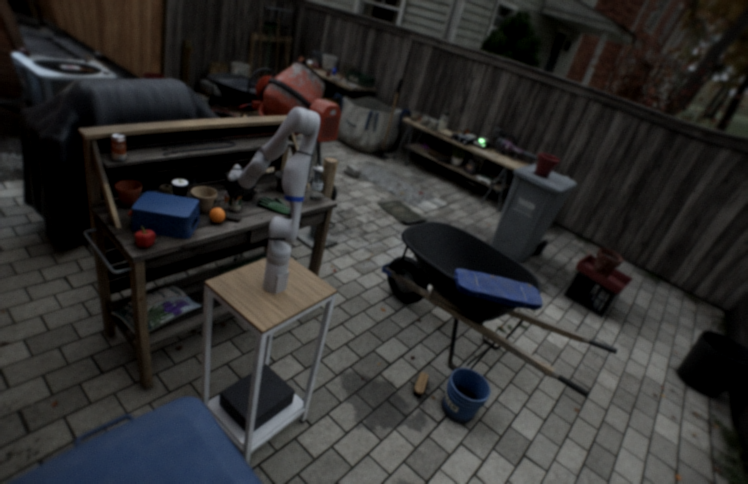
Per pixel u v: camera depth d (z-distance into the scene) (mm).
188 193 2323
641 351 3620
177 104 3043
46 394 2058
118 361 2333
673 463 2623
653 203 4840
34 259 2843
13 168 3778
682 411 3069
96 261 2208
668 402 3113
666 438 2791
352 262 3770
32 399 2025
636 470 2504
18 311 2446
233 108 5706
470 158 6227
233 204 2231
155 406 2161
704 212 4520
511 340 3345
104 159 1911
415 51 6372
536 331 3527
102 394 2133
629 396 3076
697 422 3002
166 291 2443
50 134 2523
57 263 2874
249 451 1939
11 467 1793
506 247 4552
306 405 2210
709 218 4503
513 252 4511
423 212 5076
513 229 4435
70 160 2668
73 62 4668
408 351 2972
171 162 2271
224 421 2033
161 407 1195
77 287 2731
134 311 1973
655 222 4874
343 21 7092
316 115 1540
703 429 2957
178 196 2048
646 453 2640
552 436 2602
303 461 2108
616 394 3064
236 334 2729
